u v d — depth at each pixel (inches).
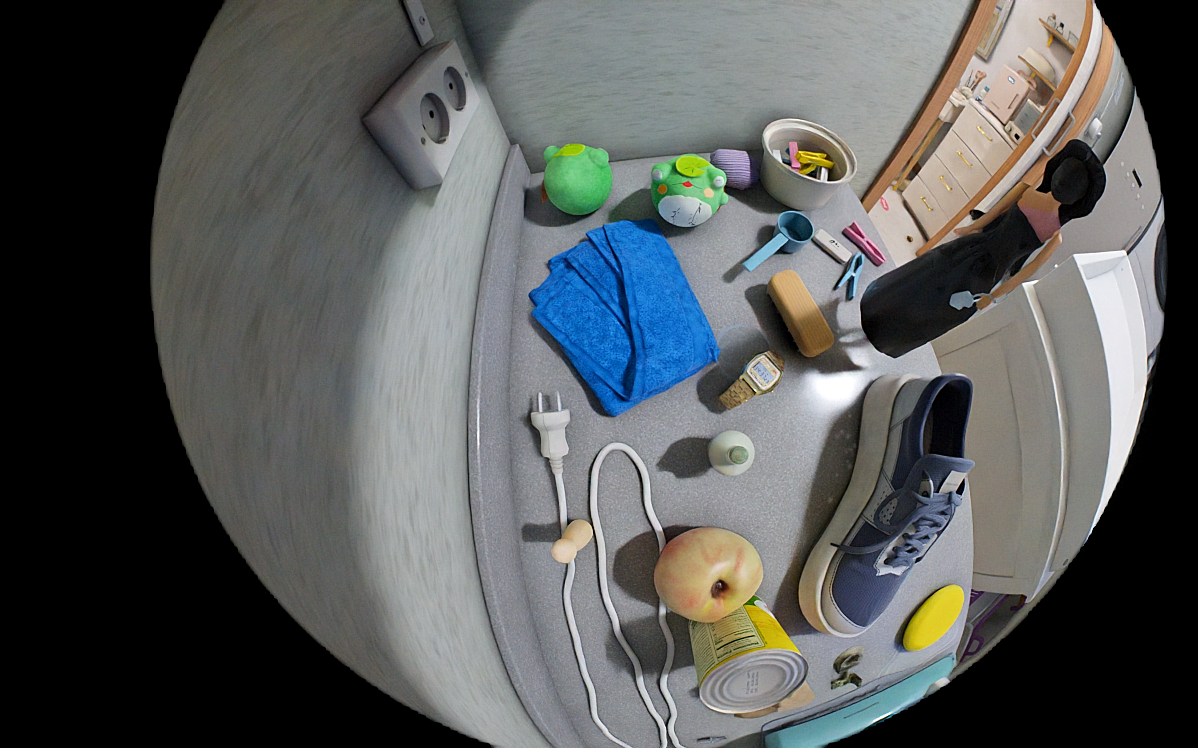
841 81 13.94
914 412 7.30
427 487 5.38
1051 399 6.37
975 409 12.14
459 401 8.04
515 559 7.07
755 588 5.44
